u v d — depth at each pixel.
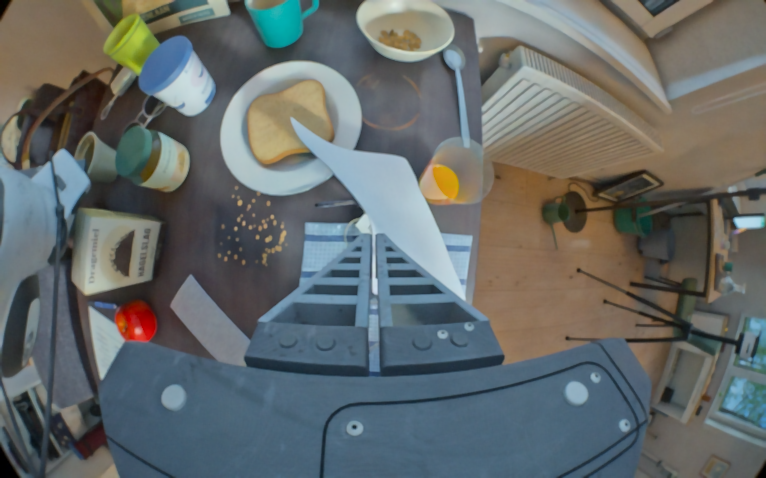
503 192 1.187
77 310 0.313
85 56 0.240
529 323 1.202
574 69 0.454
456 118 0.369
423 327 0.061
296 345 0.054
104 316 0.274
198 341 0.310
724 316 0.897
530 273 1.203
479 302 1.161
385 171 0.302
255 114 0.303
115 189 0.286
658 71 0.364
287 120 0.309
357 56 0.350
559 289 1.232
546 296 1.218
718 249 0.649
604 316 1.299
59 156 0.097
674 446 0.860
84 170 0.150
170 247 0.307
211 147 0.318
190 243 0.312
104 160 0.237
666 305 1.479
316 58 0.341
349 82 0.348
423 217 0.301
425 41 0.350
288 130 0.309
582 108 0.473
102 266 0.174
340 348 0.054
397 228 0.263
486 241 1.169
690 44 0.196
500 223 1.181
